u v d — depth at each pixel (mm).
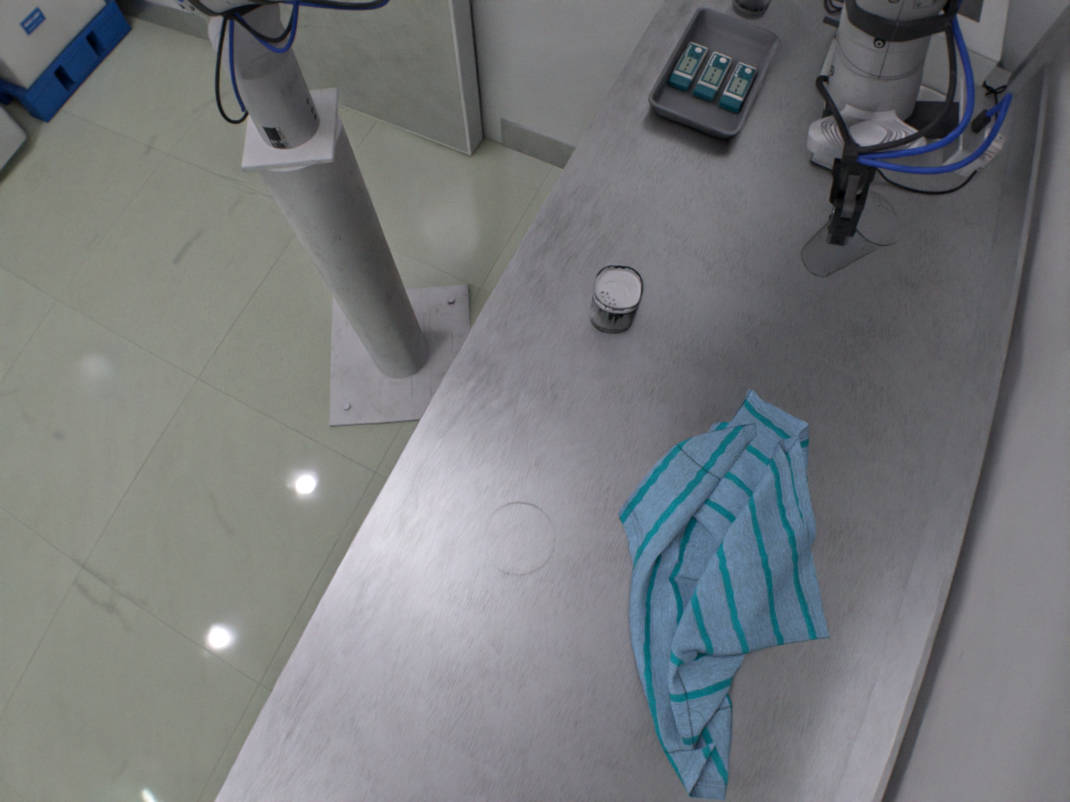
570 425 822
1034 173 866
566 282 888
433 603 751
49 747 1446
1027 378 756
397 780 687
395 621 744
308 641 735
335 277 1229
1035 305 803
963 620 676
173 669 1522
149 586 1587
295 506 1661
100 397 1755
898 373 847
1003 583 636
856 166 550
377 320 1421
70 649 1529
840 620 744
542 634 740
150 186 1991
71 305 1851
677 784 687
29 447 1704
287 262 1895
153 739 1465
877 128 484
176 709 1490
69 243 1924
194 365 1788
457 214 1948
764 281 890
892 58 446
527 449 812
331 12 1661
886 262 903
